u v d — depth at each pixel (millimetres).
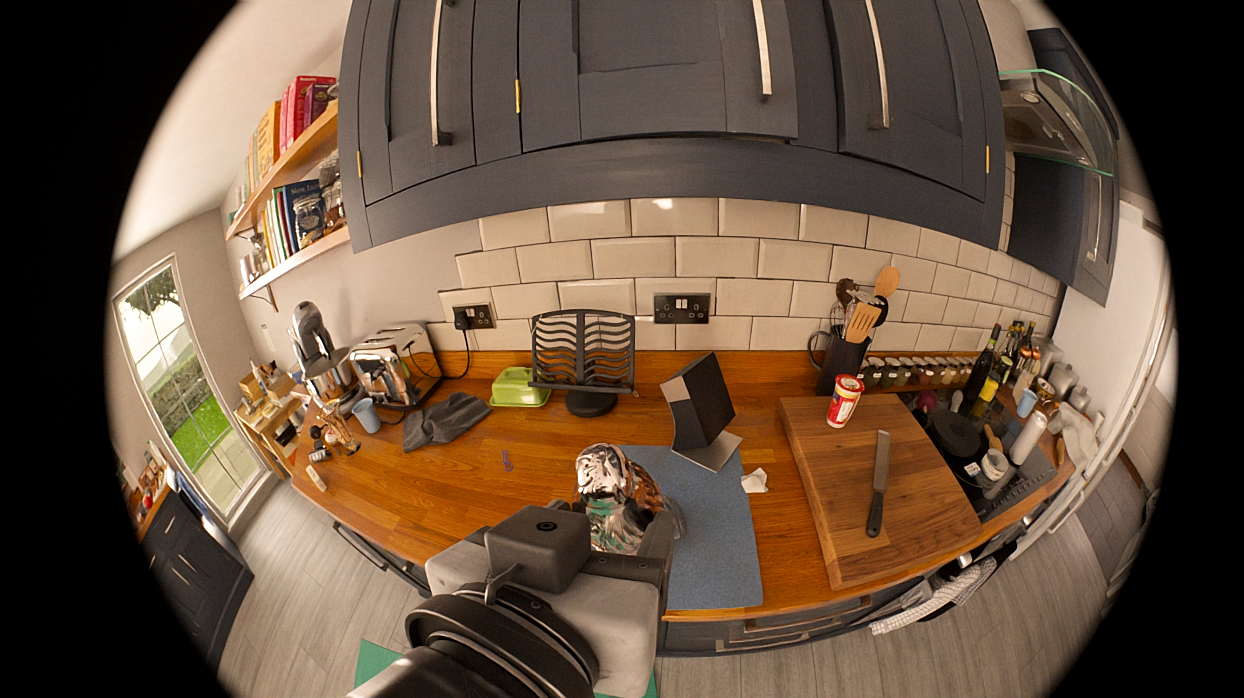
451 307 828
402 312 863
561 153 338
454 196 369
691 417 574
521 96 295
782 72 229
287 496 1140
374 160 328
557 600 82
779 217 637
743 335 799
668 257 715
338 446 617
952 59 145
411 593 916
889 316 719
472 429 729
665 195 359
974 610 484
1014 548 297
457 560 95
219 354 757
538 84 284
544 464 633
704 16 211
